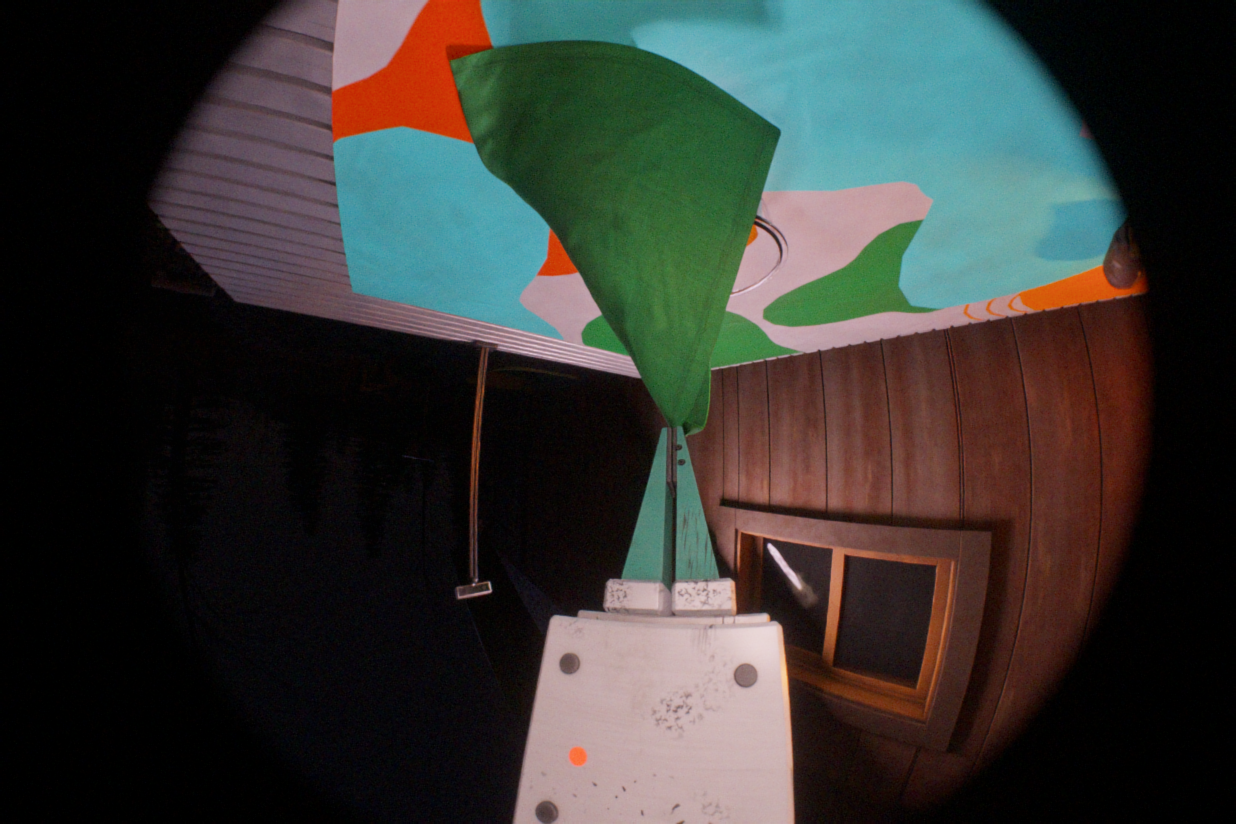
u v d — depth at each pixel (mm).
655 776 50
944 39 98
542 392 2479
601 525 1697
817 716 709
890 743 522
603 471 1744
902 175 219
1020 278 319
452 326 670
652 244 165
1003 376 551
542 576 2156
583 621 85
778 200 284
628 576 109
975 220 244
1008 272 315
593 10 125
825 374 931
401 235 333
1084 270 244
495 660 2201
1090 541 326
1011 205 205
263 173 188
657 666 71
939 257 326
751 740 52
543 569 2154
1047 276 292
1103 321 353
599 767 53
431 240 351
